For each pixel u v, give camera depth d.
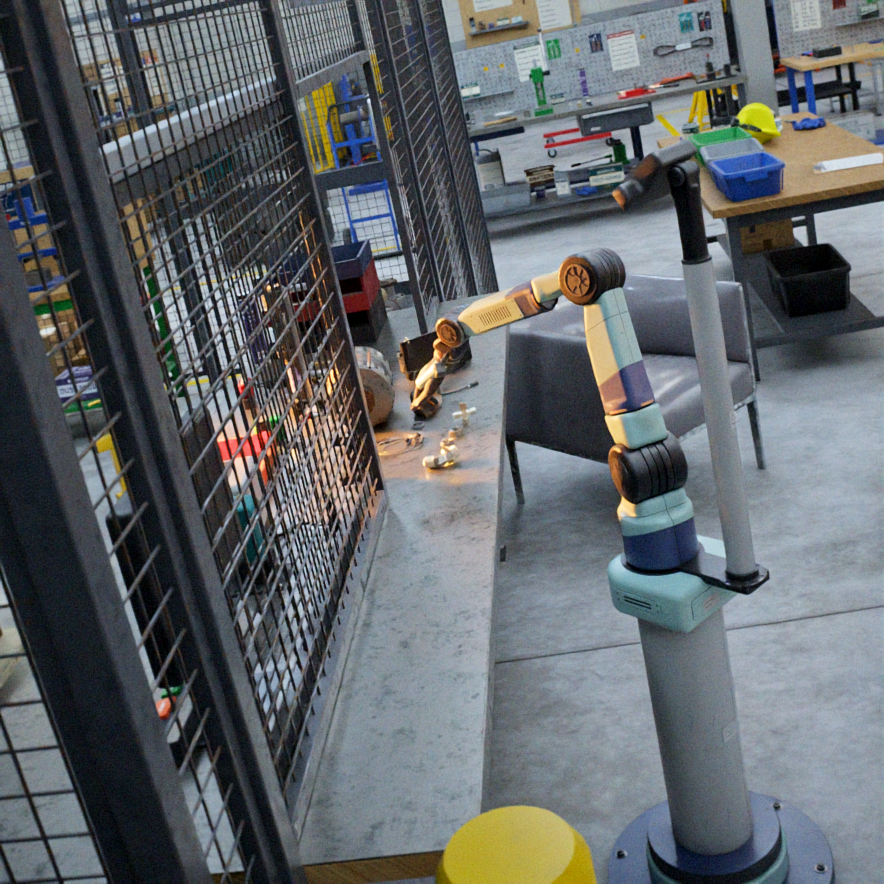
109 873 1.105
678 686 2.288
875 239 7.010
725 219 5.043
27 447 0.970
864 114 8.743
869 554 3.646
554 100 9.161
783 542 3.836
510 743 3.127
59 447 0.994
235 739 1.318
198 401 6.755
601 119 8.655
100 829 1.090
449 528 2.263
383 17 3.680
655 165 1.949
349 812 1.511
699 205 1.972
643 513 2.230
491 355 3.250
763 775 2.791
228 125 1.913
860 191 4.875
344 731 1.689
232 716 1.320
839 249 6.969
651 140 12.336
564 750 3.050
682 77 9.049
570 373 4.032
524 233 9.247
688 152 1.982
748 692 3.115
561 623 3.655
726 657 2.309
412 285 3.476
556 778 2.948
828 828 2.575
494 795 2.936
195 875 1.105
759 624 3.414
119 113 13.171
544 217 9.677
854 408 4.732
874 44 8.749
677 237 8.086
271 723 1.747
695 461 4.580
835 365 5.221
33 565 1.001
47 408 0.985
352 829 1.477
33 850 1.561
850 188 4.876
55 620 1.014
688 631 2.182
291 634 1.652
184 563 1.264
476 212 6.353
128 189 1.337
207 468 1.427
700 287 1.999
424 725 1.663
